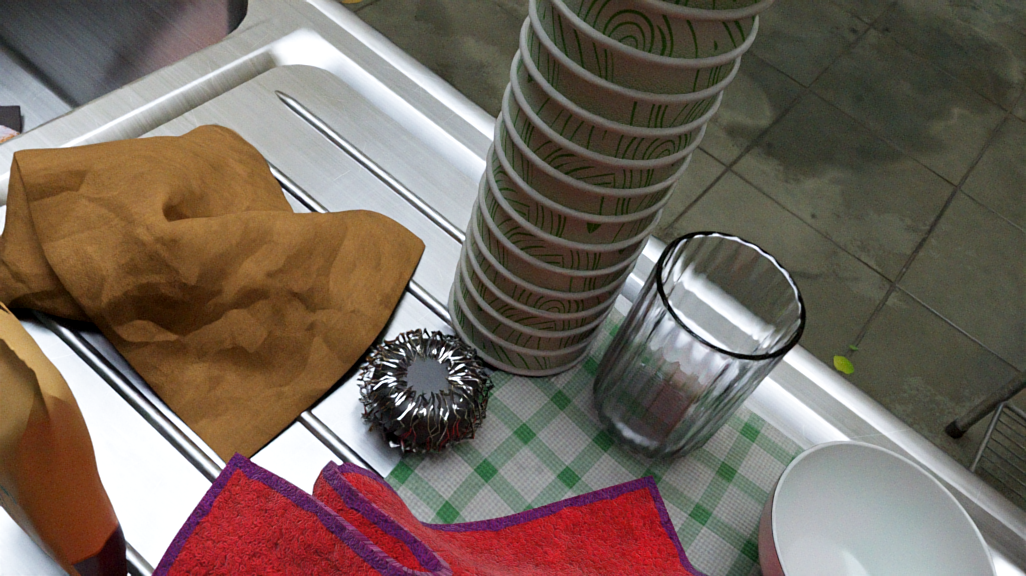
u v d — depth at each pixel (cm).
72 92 78.0
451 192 50.1
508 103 35.0
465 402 38.8
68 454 24.1
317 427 39.5
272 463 38.3
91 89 75.5
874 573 40.4
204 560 32.7
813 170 190.1
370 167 49.5
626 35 28.2
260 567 32.5
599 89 30.1
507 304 40.1
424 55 182.5
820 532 41.0
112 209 37.1
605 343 45.9
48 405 21.2
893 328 167.6
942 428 155.8
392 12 188.3
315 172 48.6
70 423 23.2
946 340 169.0
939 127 210.7
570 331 40.9
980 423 158.6
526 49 32.1
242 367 39.4
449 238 48.1
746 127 193.5
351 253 42.2
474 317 42.3
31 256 38.5
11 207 38.6
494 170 36.9
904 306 171.8
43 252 38.6
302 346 40.0
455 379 39.0
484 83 181.7
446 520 38.3
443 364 39.7
